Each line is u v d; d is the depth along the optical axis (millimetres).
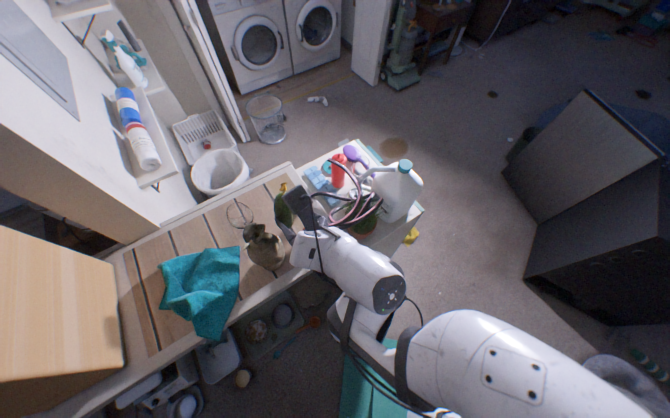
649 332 1501
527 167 1813
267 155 2166
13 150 466
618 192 1262
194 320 666
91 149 675
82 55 1019
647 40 3124
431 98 2552
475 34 2949
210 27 2220
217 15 1932
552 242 1546
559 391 187
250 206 870
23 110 501
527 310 1558
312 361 1418
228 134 2011
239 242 804
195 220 842
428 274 1665
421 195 1972
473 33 2963
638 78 2738
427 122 2379
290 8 2186
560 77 2739
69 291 581
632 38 3139
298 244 438
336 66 2815
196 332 666
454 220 1865
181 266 750
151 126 977
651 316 1238
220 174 1830
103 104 945
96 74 1057
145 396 1067
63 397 581
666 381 1350
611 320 1495
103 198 638
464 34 3170
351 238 467
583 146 1438
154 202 900
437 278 1652
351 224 748
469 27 2968
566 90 2628
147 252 785
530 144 1754
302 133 2298
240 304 712
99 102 917
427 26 2377
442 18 2269
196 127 2185
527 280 1624
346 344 412
